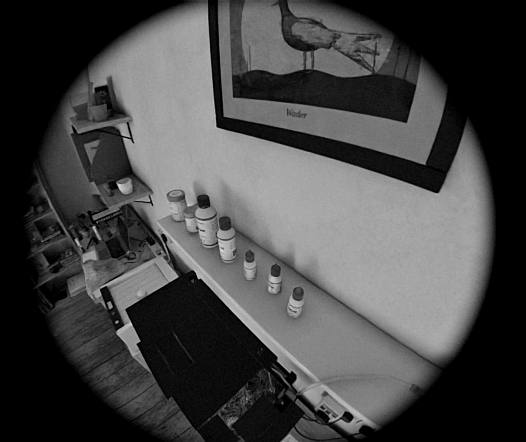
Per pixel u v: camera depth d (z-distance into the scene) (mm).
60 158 1607
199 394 558
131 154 1238
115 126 1284
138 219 1929
